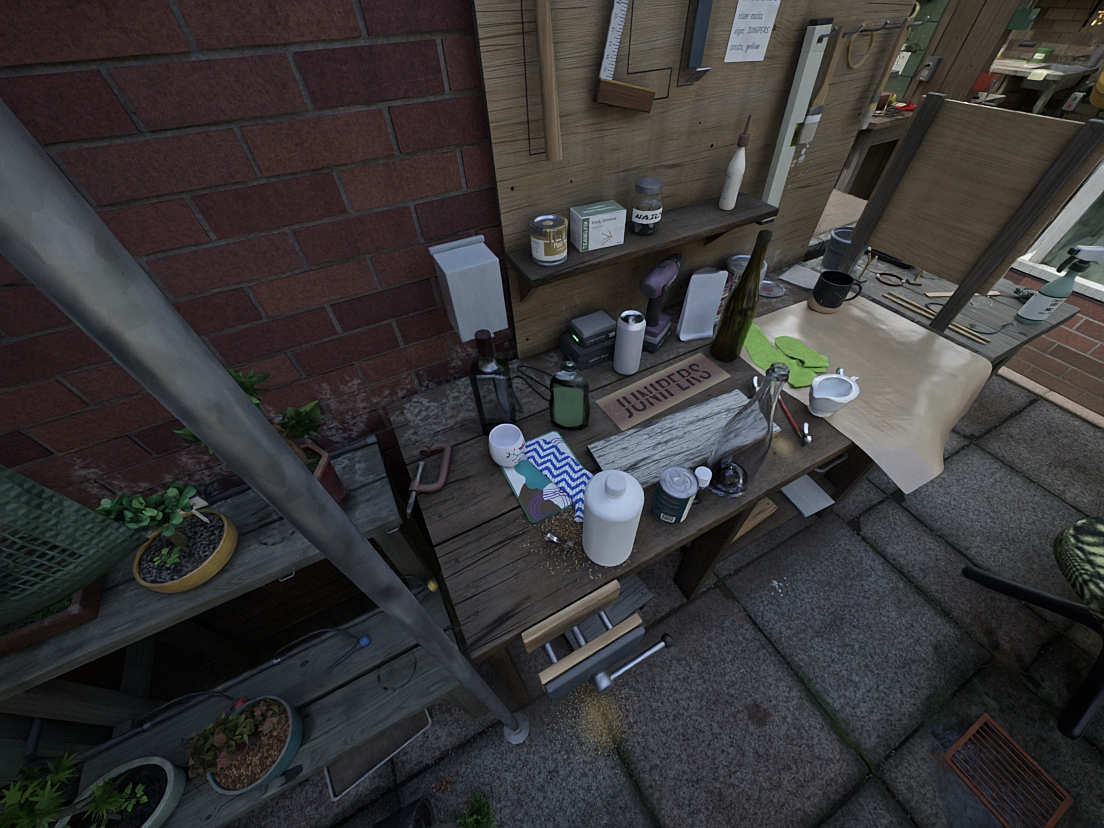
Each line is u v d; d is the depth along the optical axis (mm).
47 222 122
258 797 790
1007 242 992
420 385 1047
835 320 1173
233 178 627
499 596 683
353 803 1146
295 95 600
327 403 954
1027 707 1254
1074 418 2016
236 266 702
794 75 919
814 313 1199
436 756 1211
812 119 980
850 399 871
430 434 925
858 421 917
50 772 675
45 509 233
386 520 872
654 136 856
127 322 146
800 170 1123
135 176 577
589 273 1010
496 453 807
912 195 1136
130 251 627
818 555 1588
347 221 735
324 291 793
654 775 1171
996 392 2147
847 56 918
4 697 692
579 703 1289
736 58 829
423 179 751
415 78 652
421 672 924
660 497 721
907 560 1566
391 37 613
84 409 738
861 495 1759
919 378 1005
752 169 1040
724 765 1181
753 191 1091
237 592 794
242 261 701
